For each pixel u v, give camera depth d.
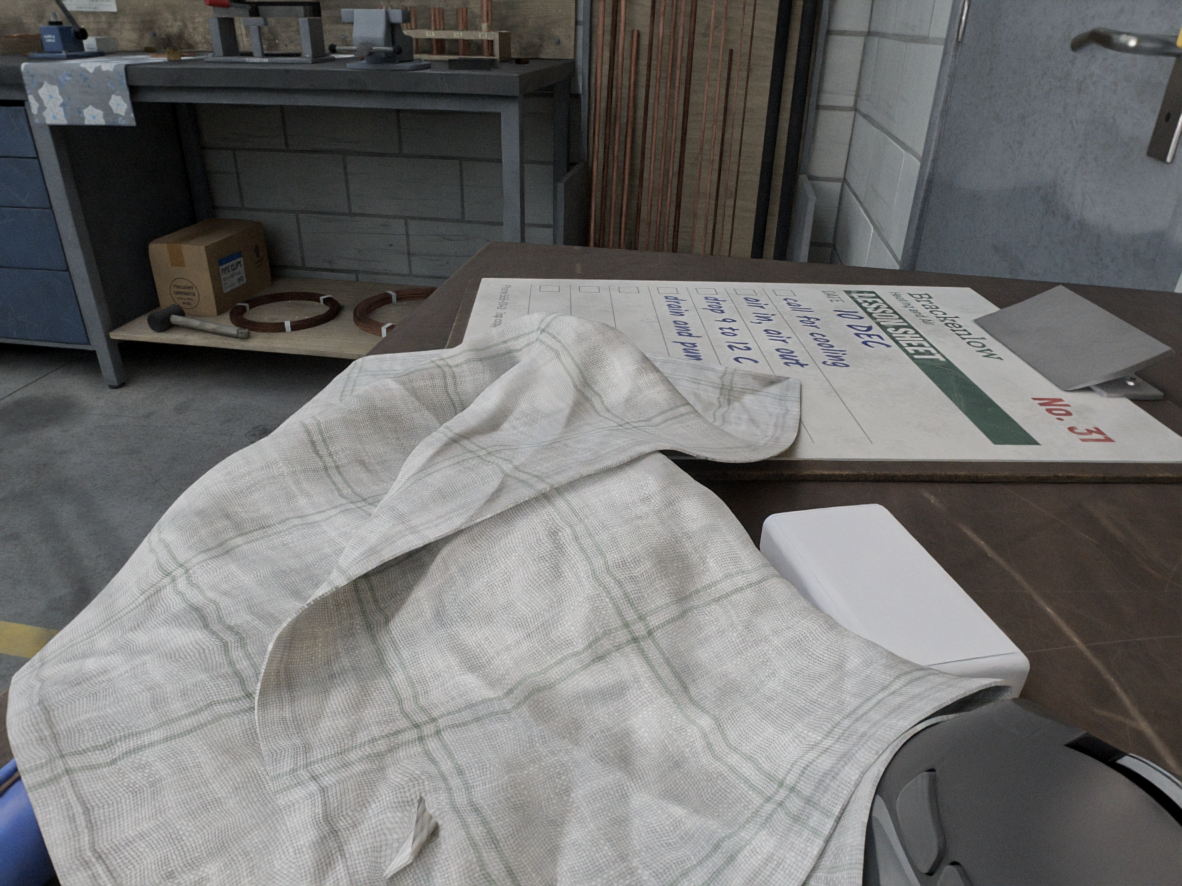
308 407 0.318
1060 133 0.896
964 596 0.201
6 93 2.003
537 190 2.567
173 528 0.214
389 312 2.509
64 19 2.518
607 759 0.164
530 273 0.491
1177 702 0.191
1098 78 0.810
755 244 2.377
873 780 0.131
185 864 0.138
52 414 2.234
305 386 2.435
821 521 0.229
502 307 0.420
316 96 1.885
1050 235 0.901
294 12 1.967
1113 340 0.357
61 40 2.188
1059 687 0.195
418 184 2.621
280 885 0.136
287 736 0.160
